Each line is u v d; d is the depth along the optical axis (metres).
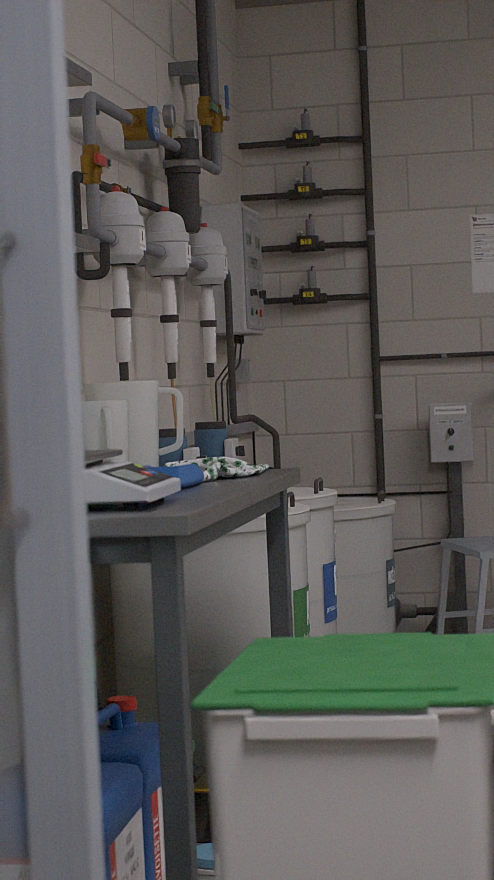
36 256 1.459
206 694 1.752
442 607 5.677
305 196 6.234
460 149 6.198
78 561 1.468
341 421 6.326
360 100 6.259
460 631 6.196
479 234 6.198
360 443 6.316
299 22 6.289
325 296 6.235
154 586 2.333
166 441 4.035
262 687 1.757
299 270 6.330
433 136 6.215
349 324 6.304
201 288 5.047
